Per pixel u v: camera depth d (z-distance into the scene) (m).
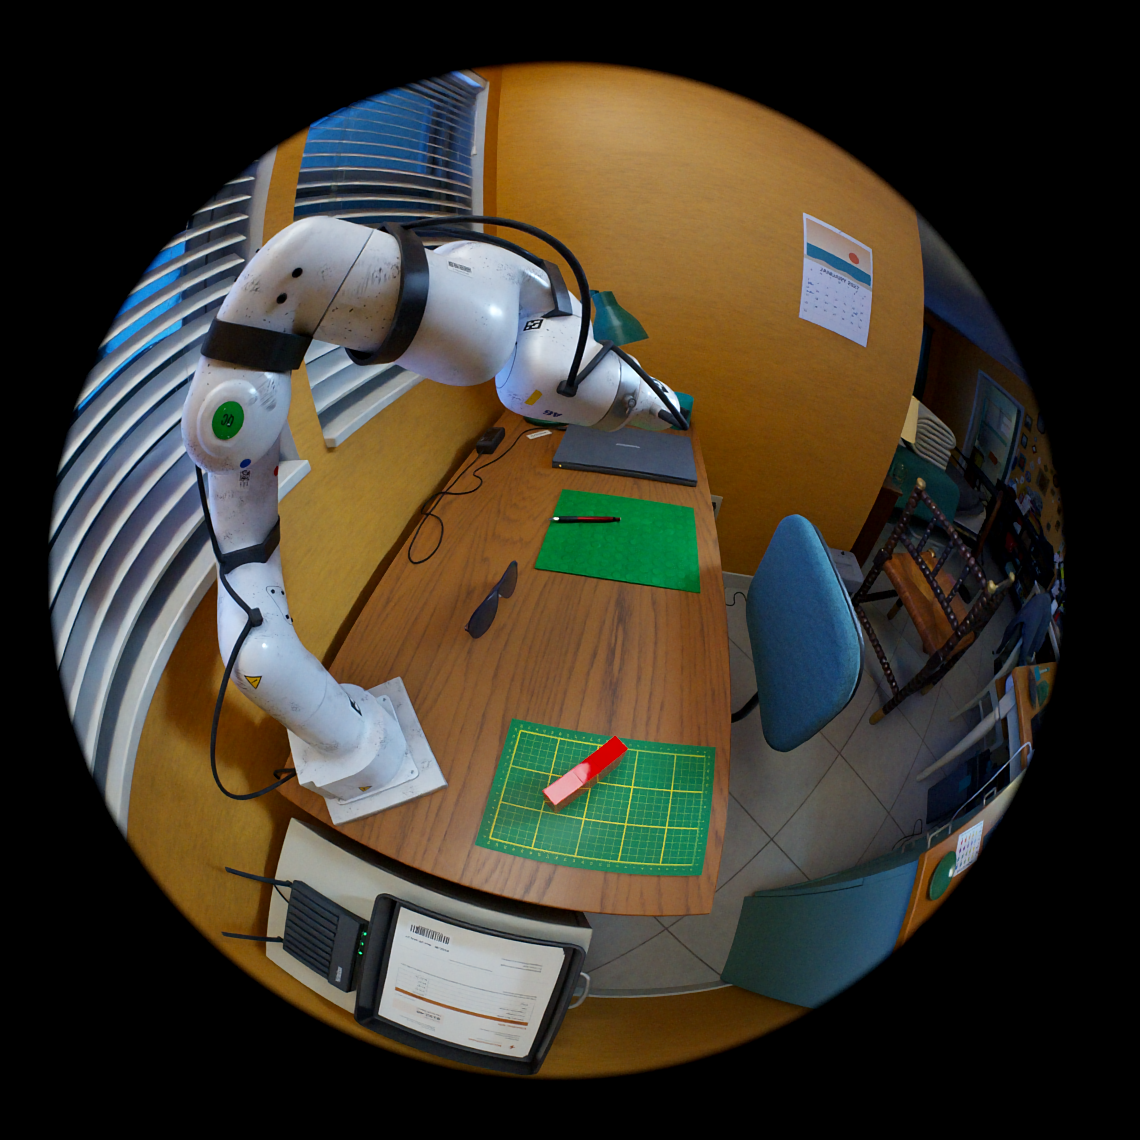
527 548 0.700
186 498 0.283
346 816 0.347
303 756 0.331
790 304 0.762
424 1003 0.172
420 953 0.254
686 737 0.451
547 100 0.303
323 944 0.201
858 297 0.619
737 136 0.294
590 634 0.570
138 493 0.183
